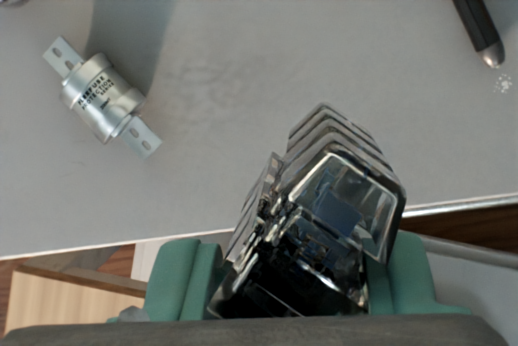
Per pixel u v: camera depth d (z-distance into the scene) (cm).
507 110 40.3
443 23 40.0
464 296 107.4
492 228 121.2
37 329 5.0
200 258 13.7
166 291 12.7
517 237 121.2
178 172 41.5
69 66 41.2
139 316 5.4
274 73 40.7
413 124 40.6
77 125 41.5
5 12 41.0
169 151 41.4
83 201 42.0
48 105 41.5
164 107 41.2
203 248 14.0
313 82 40.7
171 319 11.8
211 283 13.1
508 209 120.7
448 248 108.3
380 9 40.1
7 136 41.8
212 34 40.6
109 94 38.6
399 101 40.5
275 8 40.3
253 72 40.7
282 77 40.7
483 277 107.0
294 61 40.6
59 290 60.8
